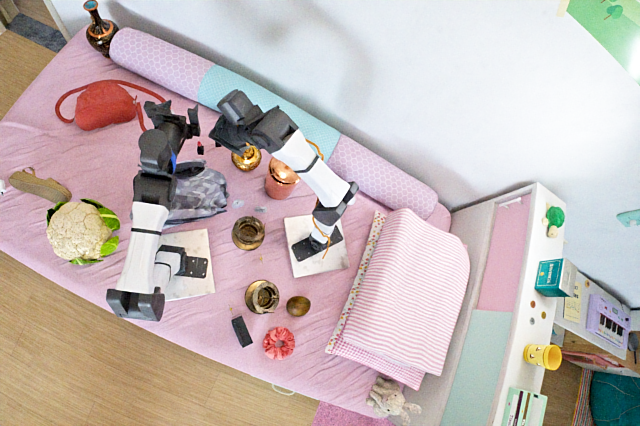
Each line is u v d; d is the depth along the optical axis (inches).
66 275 33.18
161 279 26.54
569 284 30.34
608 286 56.03
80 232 29.15
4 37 54.42
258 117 23.02
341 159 43.32
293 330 40.44
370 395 40.90
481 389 31.35
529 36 23.15
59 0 40.69
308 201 45.46
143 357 51.61
